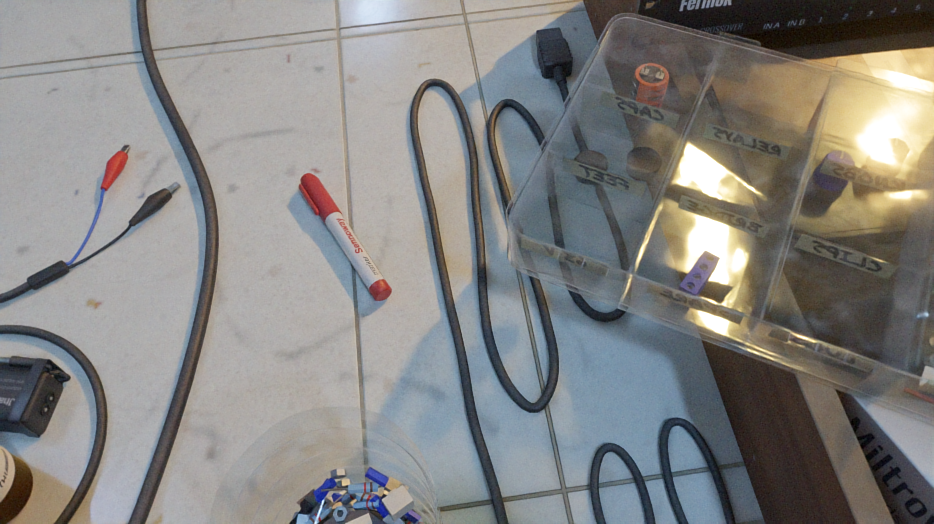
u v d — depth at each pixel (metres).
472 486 0.511
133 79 0.742
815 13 0.565
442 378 0.555
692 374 0.551
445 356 0.565
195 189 0.662
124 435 0.539
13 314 0.597
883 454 0.410
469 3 0.790
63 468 0.527
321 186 0.641
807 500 0.424
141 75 0.745
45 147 0.695
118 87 0.736
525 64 0.737
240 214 0.645
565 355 0.563
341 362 0.565
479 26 0.769
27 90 0.738
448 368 0.560
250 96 0.724
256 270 0.613
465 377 0.547
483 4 0.788
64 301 0.602
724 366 0.523
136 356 0.573
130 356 0.573
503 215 0.636
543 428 0.532
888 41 0.684
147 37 0.762
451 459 0.522
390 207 0.644
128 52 0.764
